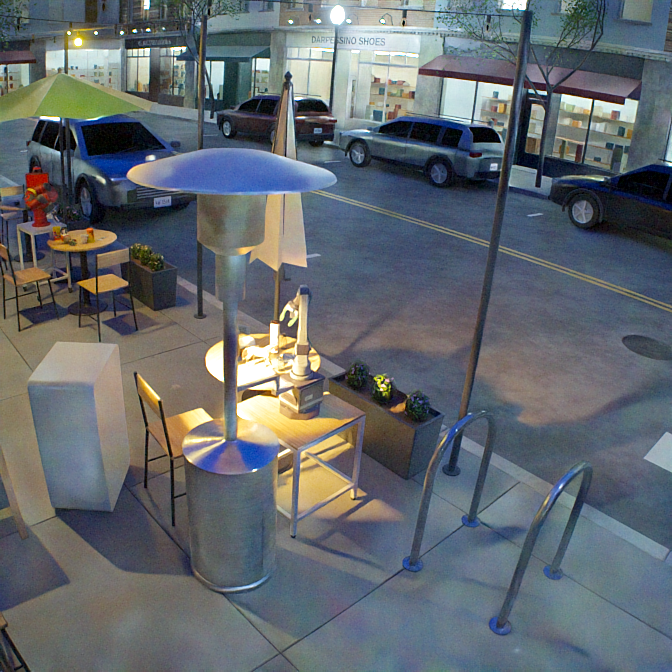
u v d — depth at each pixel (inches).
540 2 630.50
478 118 872.46
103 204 348.32
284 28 936.78
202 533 110.69
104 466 125.85
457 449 155.28
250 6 994.55
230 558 111.82
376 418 155.62
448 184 562.02
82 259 225.81
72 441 122.06
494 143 563.39
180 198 370.29
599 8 554.53
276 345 139.14
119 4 1435.50
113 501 133.05
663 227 420.64
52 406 118.08
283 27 931.22
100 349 130.96
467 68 694.01
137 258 250.44
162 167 82.84
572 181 469.17
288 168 85.24
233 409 106.39
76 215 293.82
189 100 1201.81
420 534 122.52
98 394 120.83
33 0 1179.39
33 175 225.17
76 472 125.60
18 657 84.68
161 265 234.55
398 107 968.20
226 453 106.74
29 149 435.93
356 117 903.57
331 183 86.30
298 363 127.68
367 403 156.52
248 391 184.18
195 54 1090.54
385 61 971.48
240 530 109.14
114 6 1319.47
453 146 549.55
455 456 156.25
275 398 137.79
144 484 141.86
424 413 150.33
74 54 1410.96
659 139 581.06
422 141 571.48
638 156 603.67
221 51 1049.35
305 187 81.00
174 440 130.76
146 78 1452.24
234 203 86.62
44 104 204.12
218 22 1071.52
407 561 127.72
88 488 127.67
